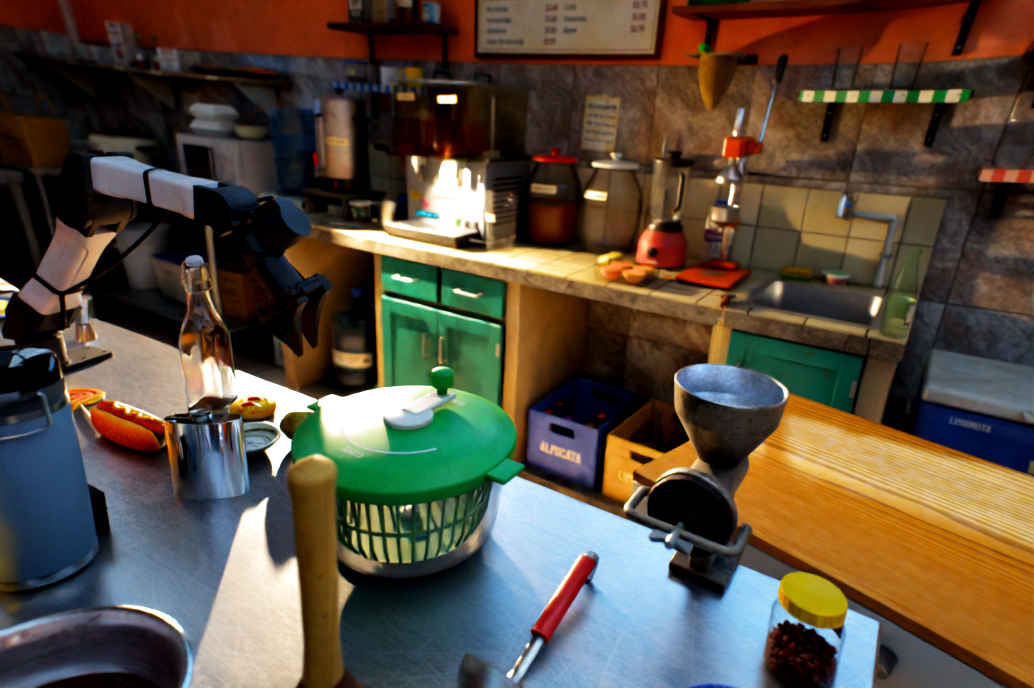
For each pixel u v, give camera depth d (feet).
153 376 4.130
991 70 6.434
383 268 8.584
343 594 2.420
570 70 8.582
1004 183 6.555
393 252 8.353
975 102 6.538
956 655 2.925
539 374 8.497
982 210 6.713
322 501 1.537
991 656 2.878
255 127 11.311
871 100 6.365
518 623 2.325
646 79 8.091
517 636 2.270
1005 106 6.445
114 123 14.391
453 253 7.883
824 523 3.649
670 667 2.186
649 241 7.577
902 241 7.072
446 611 2.362
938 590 3.211
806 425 4.789
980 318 6.956
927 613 3.060
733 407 2.176
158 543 2.656
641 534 2.837
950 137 6.692
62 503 2.369
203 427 2.812
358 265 10.945
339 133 9.297
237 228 3.373
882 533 3.601
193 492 2.917
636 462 7.591
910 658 3.060
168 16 12.509
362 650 2.188
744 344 6.250
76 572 2.486
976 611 3.109
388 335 8.845
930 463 4.370
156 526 2.754
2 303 5.080
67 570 2.445
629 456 7.624
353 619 2.310
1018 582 3.333
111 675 1.932
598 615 2.380
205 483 2.902
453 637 2.253
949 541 3.583
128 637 1.926
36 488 2.298
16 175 12.047
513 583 2.510
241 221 3.322
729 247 7.373
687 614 2.412
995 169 6.083
